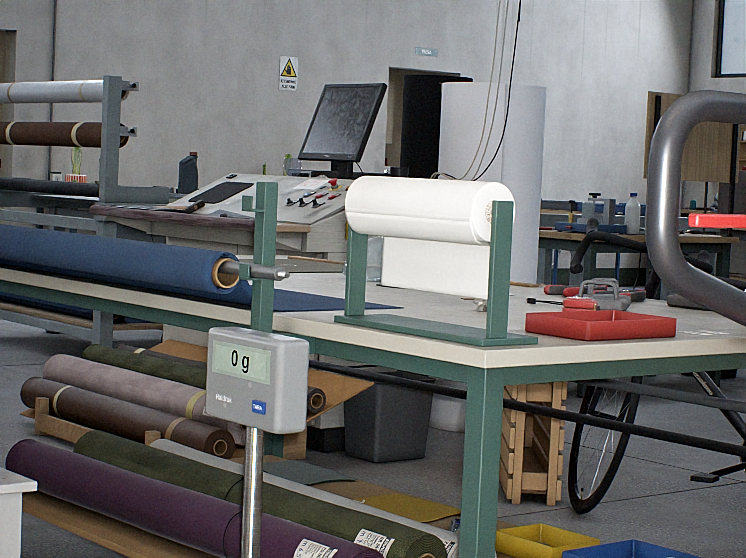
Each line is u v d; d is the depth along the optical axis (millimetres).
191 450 4398
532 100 6962
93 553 4552
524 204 6978
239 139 13885
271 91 14059
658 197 1333
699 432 7287
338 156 6907
